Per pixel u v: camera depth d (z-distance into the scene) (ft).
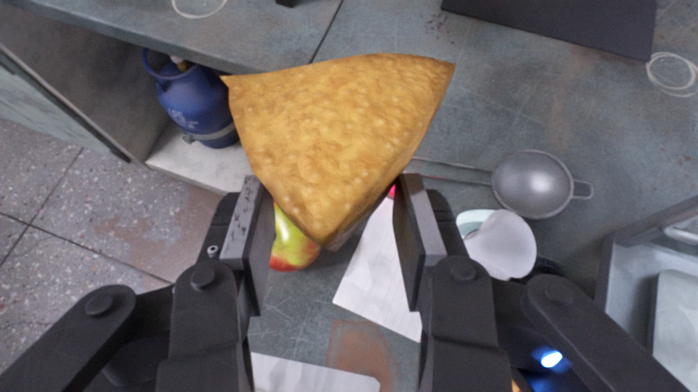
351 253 1.321
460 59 1.620
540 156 1.349
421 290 0.309
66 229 4.306
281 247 1.127
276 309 1.256
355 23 1.705
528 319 0.261
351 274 1.291
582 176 1.412
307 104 0.361
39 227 4.322
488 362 0.201
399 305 1.251
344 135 0.335
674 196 1.377
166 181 4.505
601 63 1.600
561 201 1.287
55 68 3.025
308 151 0.328
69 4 1.778
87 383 0.219
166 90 3.583
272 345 1.215
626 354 0.224
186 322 0.237
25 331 3.910
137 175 4.540
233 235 0.305
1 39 2.604
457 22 1.696
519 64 1.605
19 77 2.910
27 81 2.957
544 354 0.265
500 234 0.744
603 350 0.226
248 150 0.339
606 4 1.710
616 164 1.427
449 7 1.720
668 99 1.529
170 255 4.175
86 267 4.145
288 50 1.655
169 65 3.596
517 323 0.259
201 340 0.228
